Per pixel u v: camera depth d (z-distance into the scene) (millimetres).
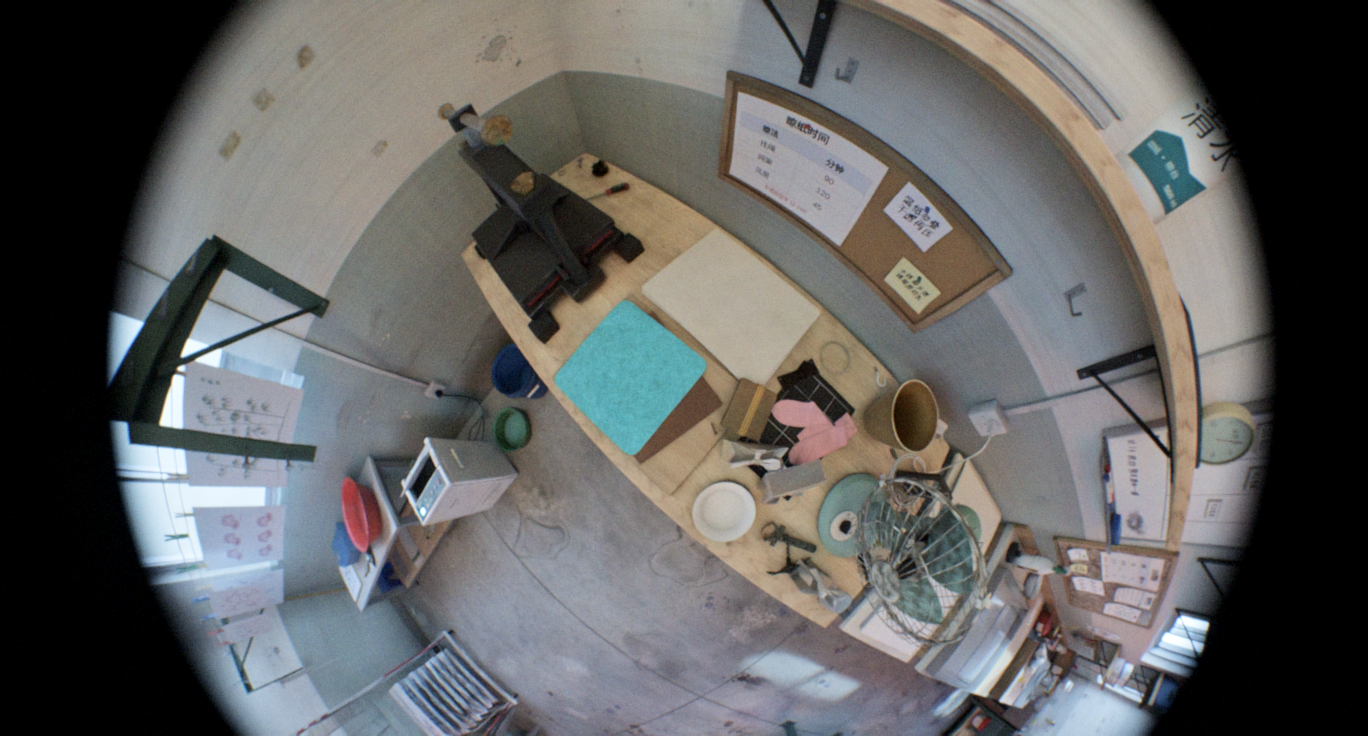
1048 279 152
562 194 617
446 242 650
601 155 827
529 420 1350
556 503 1243
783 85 281
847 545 486
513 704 662
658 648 1022
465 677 652
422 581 994
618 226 724
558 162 800
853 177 342
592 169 802
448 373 1018
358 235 328
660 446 563
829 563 503
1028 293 198
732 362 612
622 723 782
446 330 880
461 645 867
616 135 673
